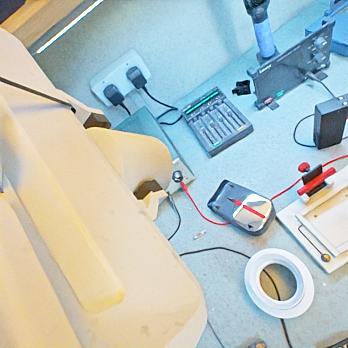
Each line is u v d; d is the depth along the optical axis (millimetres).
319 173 372
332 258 354
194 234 487
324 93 509
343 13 553
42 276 51
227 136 535
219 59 691
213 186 521
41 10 237
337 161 431
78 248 76
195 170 563
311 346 330
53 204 82
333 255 353
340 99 369
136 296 75
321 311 343
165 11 547
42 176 87
